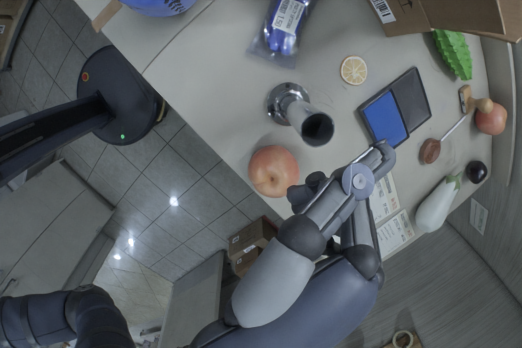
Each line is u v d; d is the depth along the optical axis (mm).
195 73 262
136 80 771
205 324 1165
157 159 1253
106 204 1363
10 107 837
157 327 2718
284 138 325
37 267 640
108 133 876
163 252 1706
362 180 81
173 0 148
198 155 1269
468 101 284
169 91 270
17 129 341
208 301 1325
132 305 2289
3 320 101
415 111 311
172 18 217
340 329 67
